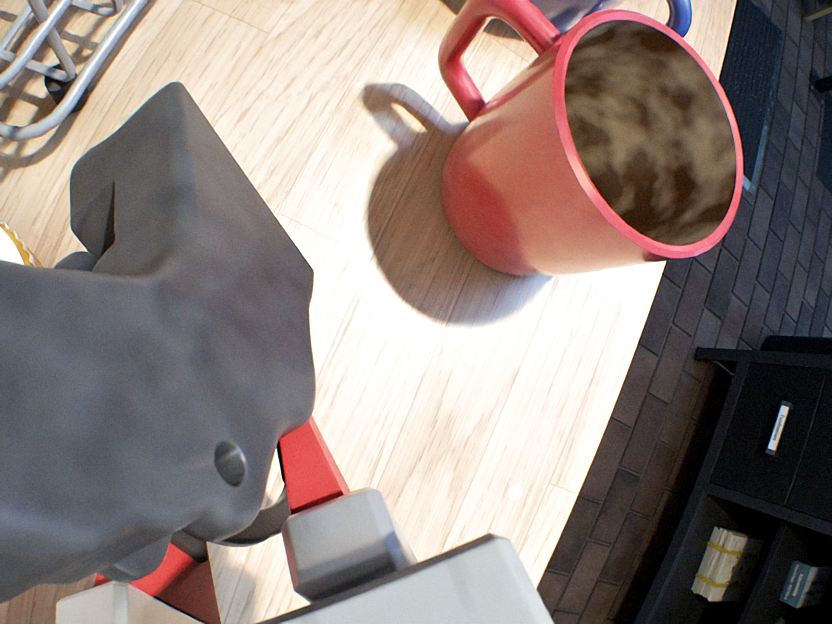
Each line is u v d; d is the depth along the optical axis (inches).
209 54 6.25
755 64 60.90
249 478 2.05
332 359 7.65
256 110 6.69
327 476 2.72
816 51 68.94
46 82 4.76
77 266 2.64
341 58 7.06
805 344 58.72
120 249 2.48
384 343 7.95
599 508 56.66
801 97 66.70
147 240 2.40
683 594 52.12
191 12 6.00
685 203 6.48
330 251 7.44
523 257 6.92
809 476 40.36
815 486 39.41
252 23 6.41
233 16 6.27
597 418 9.78
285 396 2.60
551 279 9.01
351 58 7.12
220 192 2.88
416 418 8.30
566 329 9.25
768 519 57.52
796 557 44.19
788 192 65.90
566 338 9.28
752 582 52.70
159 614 2.41
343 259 7.53
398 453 8.25
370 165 7.50
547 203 5.38
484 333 8.61
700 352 58.99
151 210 2.49
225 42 6.31
